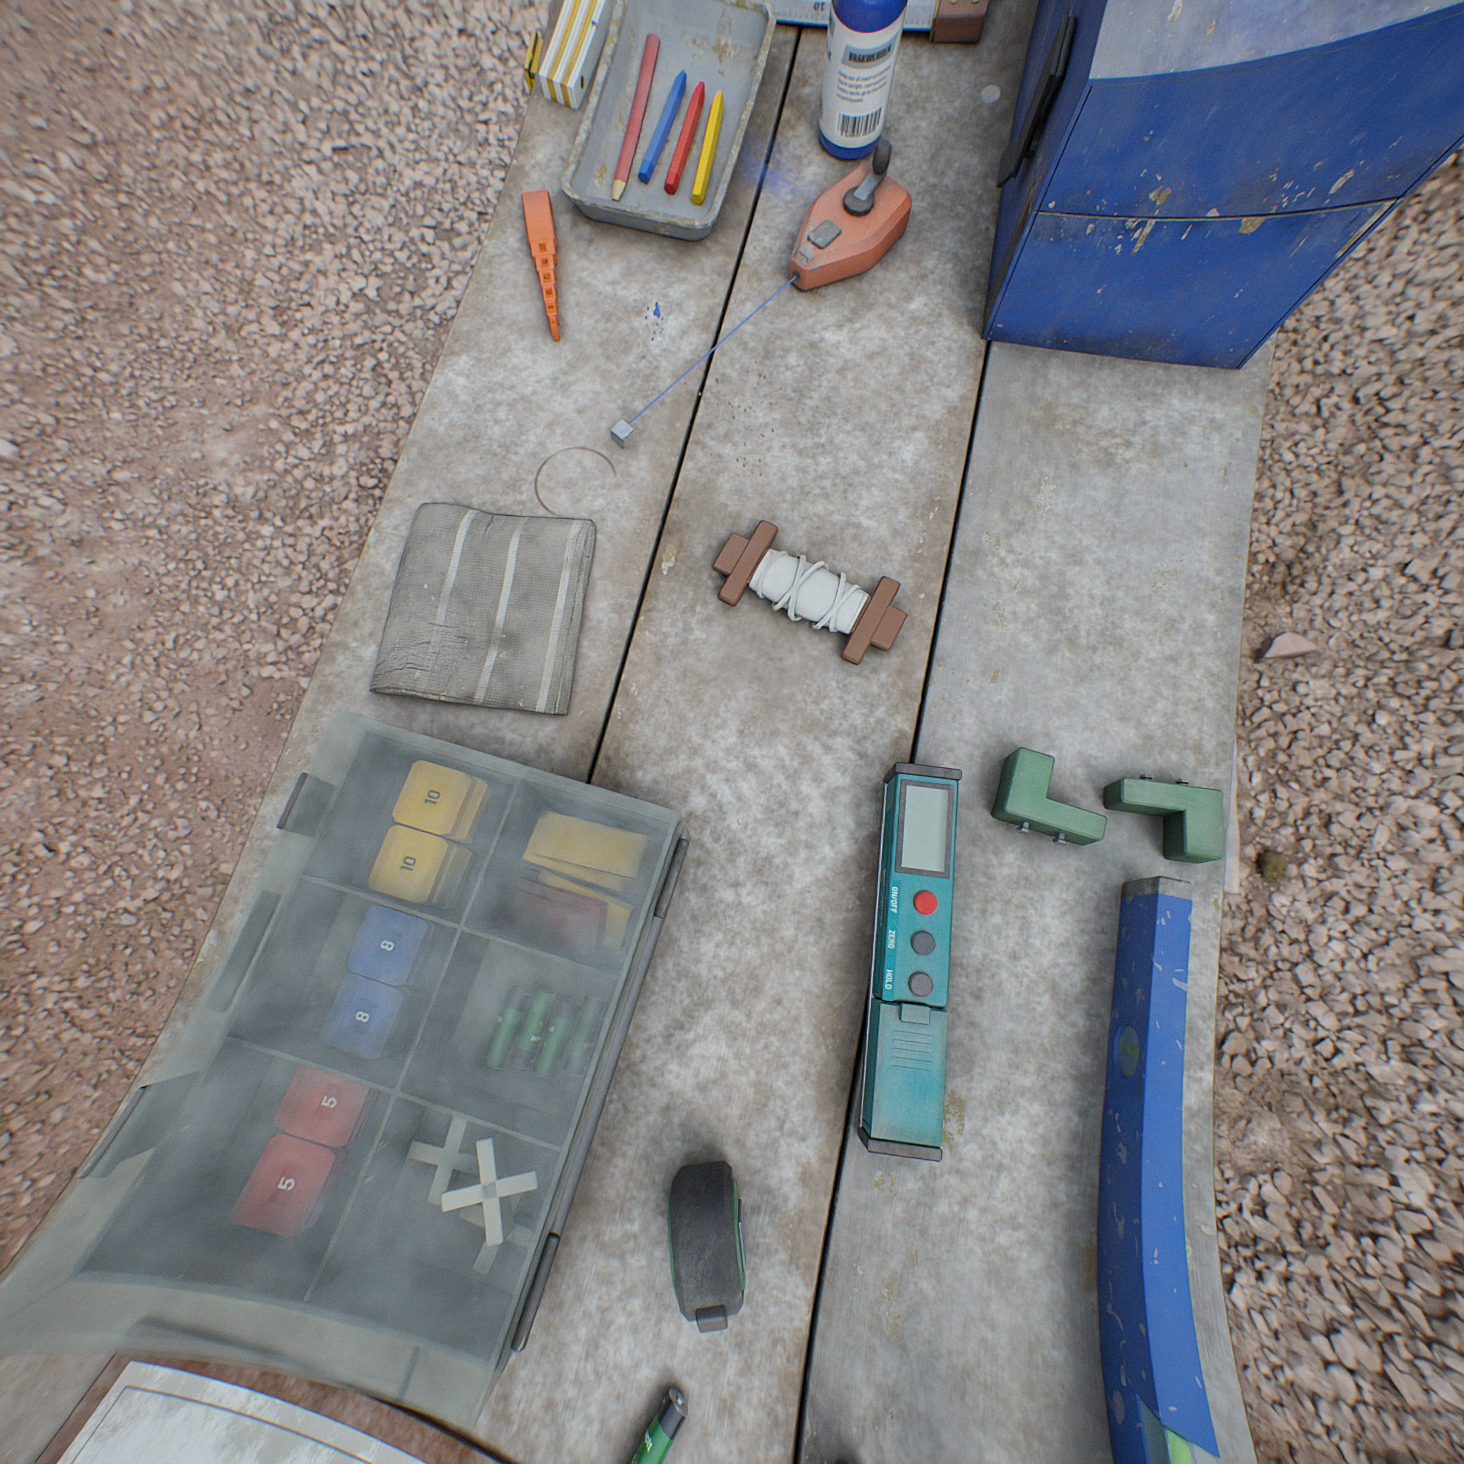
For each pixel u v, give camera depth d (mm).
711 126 728
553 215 722
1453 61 509
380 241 1711
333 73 1803
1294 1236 1211
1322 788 1376
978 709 595
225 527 1528
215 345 1632
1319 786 1383
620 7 737
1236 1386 489
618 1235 504
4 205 1690
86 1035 1285
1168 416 661
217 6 1816
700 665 606
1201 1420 440
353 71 1809
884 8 641
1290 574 1487
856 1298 494
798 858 566
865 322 689
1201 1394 442
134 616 1480
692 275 703
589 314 693
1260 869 1338
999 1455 478
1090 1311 493
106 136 1741
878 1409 481
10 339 1619
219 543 1516
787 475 649
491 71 1821
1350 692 1418
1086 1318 493
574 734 592
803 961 547
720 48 762
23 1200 1235
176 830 1373
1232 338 644
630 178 727
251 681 1446
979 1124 519
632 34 755
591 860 532
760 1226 504
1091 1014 537
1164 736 588
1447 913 1324
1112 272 603
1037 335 668
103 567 1506
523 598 615
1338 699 1419
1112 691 598
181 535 1525
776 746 588
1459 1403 1176
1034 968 545
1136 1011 502
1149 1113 472
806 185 729
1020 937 550
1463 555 1488
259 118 1766
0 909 1339
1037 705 595
